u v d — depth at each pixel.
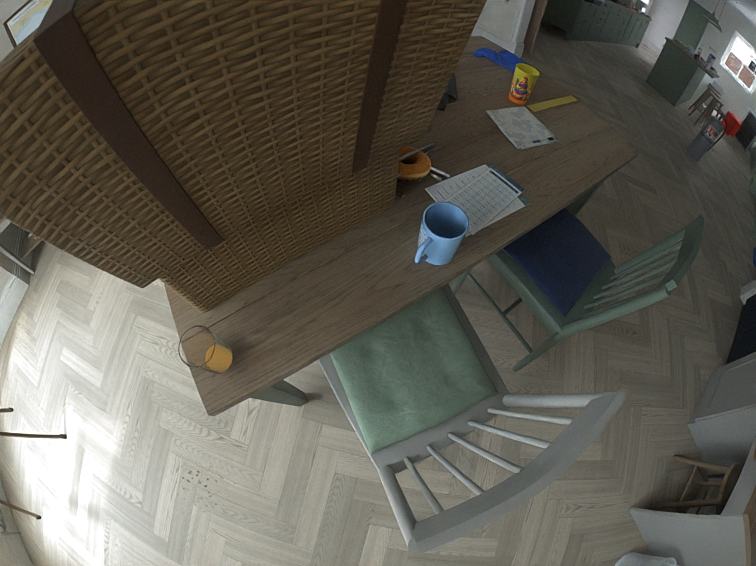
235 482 1.027
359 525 0.972
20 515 0.656
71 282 1.398
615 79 2.669
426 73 0.297
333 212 0.550
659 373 1.187
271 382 0.506
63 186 0.146
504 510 0.306
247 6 0.132
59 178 0.138
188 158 0.223
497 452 1.091
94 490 0.907
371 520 0.982
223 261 0.474
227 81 0.180
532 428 1.126
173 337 1.283
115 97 0.126
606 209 1.645
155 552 0.823
